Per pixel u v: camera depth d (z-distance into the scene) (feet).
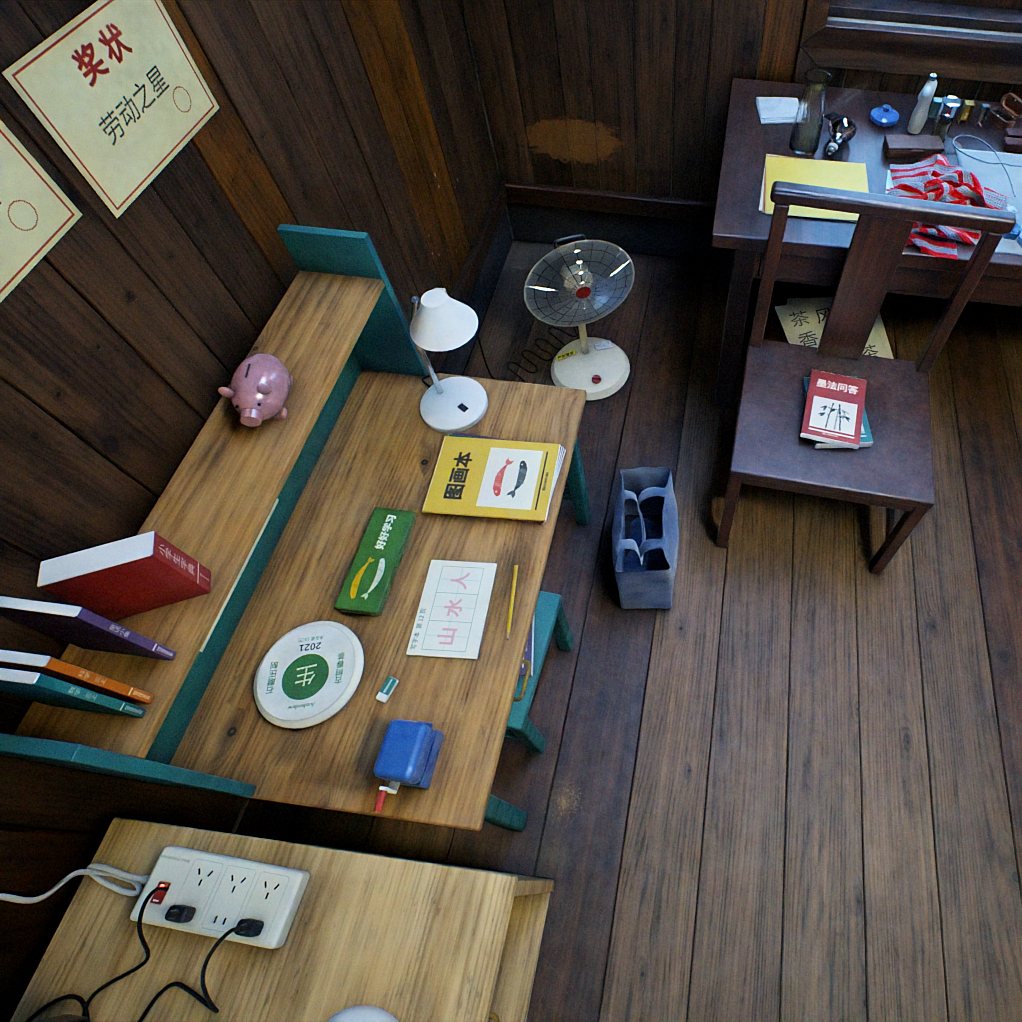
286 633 4.116
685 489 7.083
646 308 8.523
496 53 7.034
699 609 6.374
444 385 5.151
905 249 5.459
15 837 2.974
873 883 5.207
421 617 4.218
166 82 3.373
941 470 7.285
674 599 6.422
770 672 6.069
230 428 3.750
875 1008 4.797
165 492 3.523
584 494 6.326
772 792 5.539
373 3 5.134
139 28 3.191
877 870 5.254
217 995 2.915
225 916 2.986
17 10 2.662
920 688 6.019
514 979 4.670
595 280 6.683
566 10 6.588
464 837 5.315
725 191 5.813
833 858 5.293
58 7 2.816
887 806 5.499
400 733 3.534
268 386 3.576
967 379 7.991
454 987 2.947
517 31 6.815
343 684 3.927
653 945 4.968
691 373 7.943
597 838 5.332
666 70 6.956
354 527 4.563
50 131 2.835
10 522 2.863
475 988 2.947
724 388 7.360
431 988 2.943
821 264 5.761
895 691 6.000
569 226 8.818
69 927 3.033
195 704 3.897
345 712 3.918
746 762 5.658
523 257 8.960
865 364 6.091
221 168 3.804
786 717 5.862
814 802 5.505
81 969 2.954
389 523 4.483
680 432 7.481
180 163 3.522
